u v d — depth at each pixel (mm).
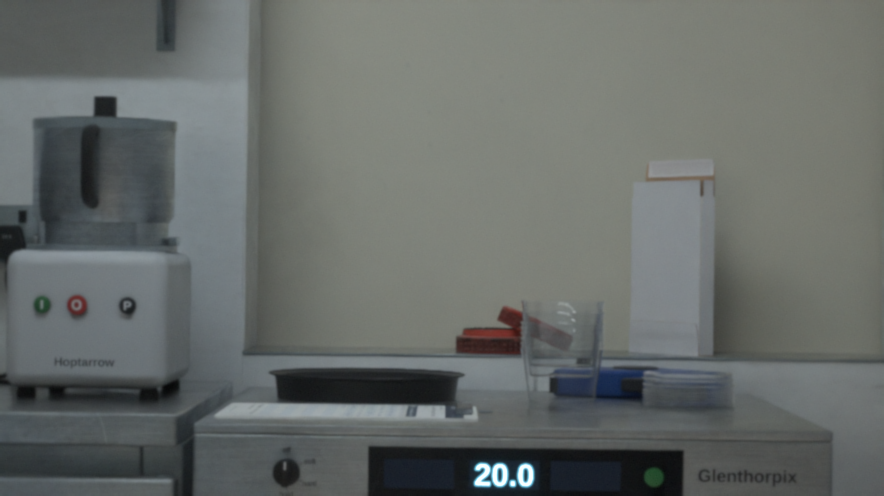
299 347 3356
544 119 3434
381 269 3433
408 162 3433
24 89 3208
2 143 3208
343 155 3434
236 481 2512
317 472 2512
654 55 3434
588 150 3433
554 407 2851
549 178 3433
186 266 2961
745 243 3433
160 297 2761
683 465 2511
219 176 3208
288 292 3433
